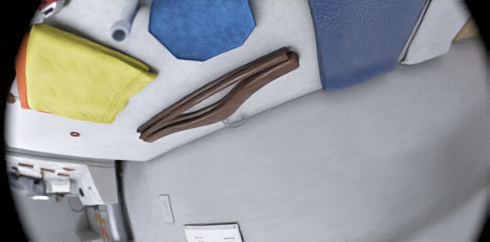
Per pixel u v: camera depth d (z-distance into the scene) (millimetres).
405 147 275
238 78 224
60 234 754
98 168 433
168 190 549
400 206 257
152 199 588
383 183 288
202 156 500
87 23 78
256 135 436
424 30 152
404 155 274
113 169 495
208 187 474
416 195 242
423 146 252
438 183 216
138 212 632
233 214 427
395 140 289
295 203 367
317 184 354
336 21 150
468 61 168
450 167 203
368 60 247
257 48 205
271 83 306
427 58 220
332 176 343
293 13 155
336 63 243
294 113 403
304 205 357
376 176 298
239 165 443
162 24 109
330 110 367
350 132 340
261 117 438
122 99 203
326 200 338
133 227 648
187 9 105
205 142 503
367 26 159
